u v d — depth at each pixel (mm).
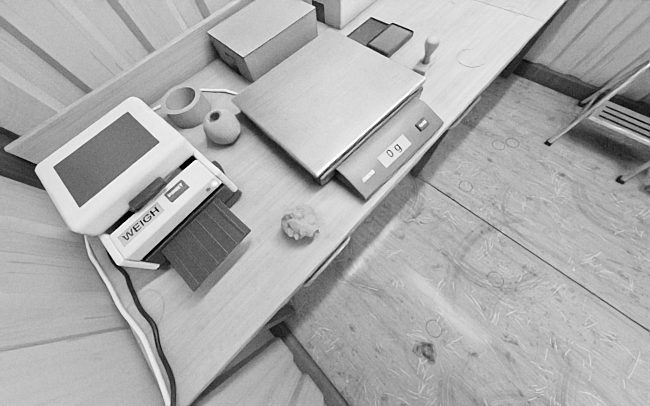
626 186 1215
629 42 1191
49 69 503
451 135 1472
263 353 801
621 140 1322
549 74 1485
